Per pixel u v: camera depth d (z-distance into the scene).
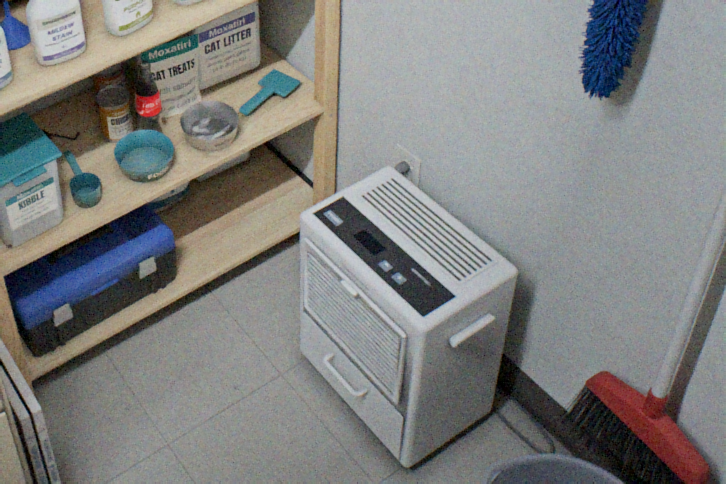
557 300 1.848
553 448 1.985
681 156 1.469
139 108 2.154
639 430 1.668
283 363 2.225
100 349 2.314
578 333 1.830
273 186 2.537
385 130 2.147
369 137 2.215
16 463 1.687
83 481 2.055
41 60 1.829
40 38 1.795
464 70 1.836
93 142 2.233
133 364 2.270
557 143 1.691
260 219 2.452
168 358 2.272
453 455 2.005
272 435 2.088
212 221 2.465
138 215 2.285
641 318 1.670
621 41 1.388
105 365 2.277
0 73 1.777
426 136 2.021
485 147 1.866
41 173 1.896
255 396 2.167
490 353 1.890
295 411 2.126
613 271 1.688
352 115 2.243
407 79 2.005
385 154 2.183
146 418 2.155
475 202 1.958
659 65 1.443
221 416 2.137
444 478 1.969
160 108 2.166
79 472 2.072
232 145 2.170
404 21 1.942
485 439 2.024
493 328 1.841
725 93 1.362
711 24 1.341
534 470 1.737
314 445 2.058
